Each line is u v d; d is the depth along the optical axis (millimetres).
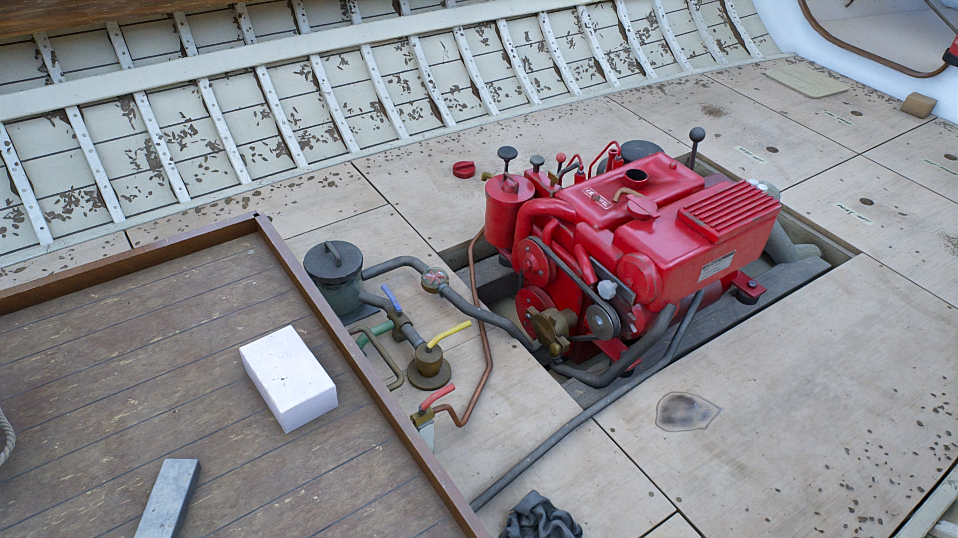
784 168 1772
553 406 1168
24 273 1363
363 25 1797
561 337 1242
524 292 1358
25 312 988
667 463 1094
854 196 1688
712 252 1134
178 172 1586
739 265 1232
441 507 785
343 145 1776
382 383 877
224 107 1679
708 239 1133
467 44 1952
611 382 1233
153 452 825
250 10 1693
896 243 1552
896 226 1601
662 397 1193
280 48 1705
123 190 1547
